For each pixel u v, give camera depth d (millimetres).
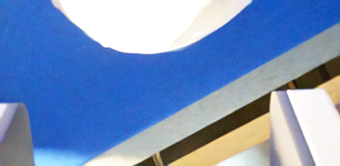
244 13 305
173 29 221
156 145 373
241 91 349
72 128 348
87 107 337
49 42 300
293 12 309
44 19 290
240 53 324
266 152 417
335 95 459
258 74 341
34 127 343
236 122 1909
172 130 365
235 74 335
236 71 333
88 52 309
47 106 332
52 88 323
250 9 303
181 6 213
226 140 495
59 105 333
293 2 304
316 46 331
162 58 319
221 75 334
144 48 234
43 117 338
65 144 357
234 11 231
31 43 299
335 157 74
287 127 81
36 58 307
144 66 321
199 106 353
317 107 85
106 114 343
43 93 325
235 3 226
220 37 314
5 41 296
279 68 340
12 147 86
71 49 306
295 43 324
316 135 79
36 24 291
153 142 370
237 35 315
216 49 319
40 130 345
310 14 311
